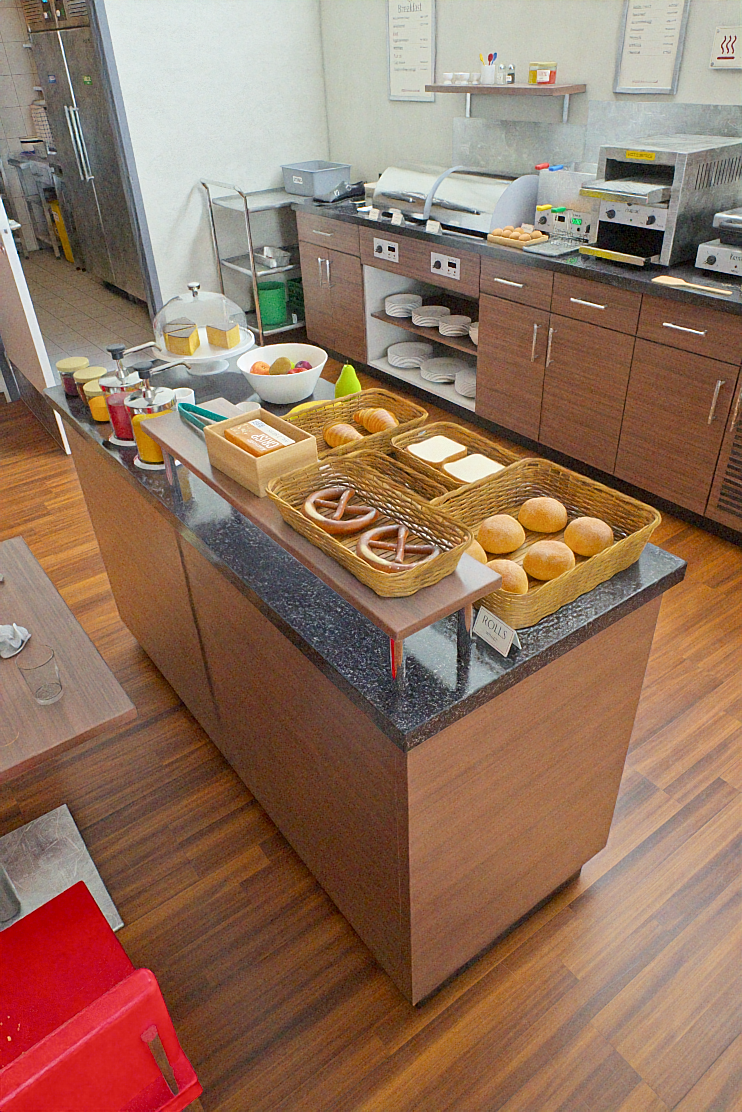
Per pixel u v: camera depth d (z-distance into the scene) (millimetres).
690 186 2617
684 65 2910
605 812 1648
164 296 4660
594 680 1320
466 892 1396
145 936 1721
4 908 1733
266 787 1780
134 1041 857
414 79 4046
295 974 1635
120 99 4041
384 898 1378
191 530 1445
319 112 4727
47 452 3820
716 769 2027
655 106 3056
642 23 2972
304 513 1141
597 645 1267
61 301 6106
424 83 3999
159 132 4234
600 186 2746
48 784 2090
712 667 2343
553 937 1675
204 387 2039
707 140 2755
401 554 1041
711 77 2847
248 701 1631
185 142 4339
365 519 1120
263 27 4314
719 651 2400
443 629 1172
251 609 1385
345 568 1053
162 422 1498
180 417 1514
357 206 4071
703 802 1944
